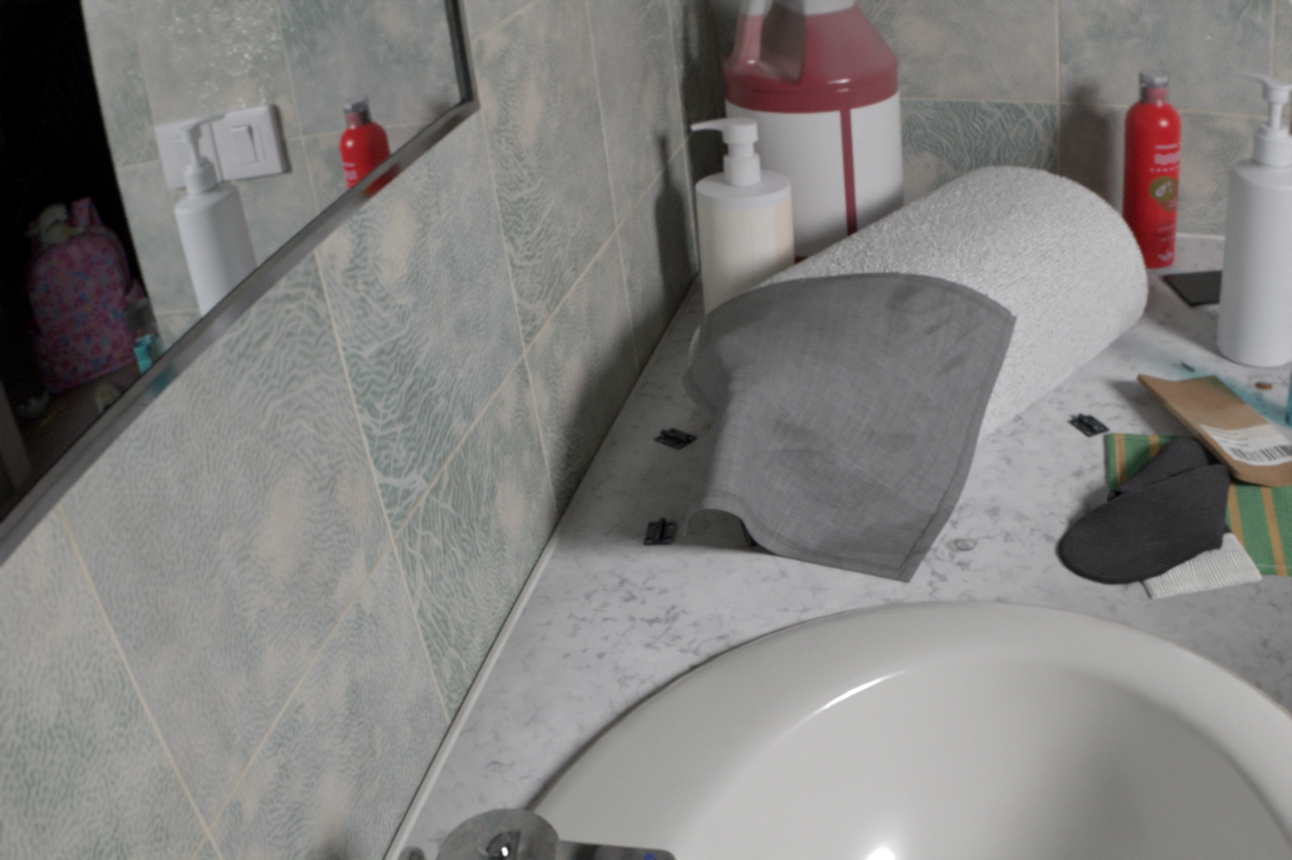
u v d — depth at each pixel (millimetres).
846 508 849
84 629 420
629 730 711
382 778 660
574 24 835
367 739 642
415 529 682
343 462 601
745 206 992
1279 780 640
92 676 426
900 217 988
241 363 508
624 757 694
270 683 549
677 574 836
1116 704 720
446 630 728
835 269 912
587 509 903
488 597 784
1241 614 761
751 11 1013
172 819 478
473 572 760
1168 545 800
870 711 736
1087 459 904
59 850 407
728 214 997
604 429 975
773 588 816
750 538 844
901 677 738
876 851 743
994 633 749
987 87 1160
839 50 1011
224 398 498
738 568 835
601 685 758
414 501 679
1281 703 699
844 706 727
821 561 832
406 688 683
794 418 799
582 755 709
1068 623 750
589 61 872
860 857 739
